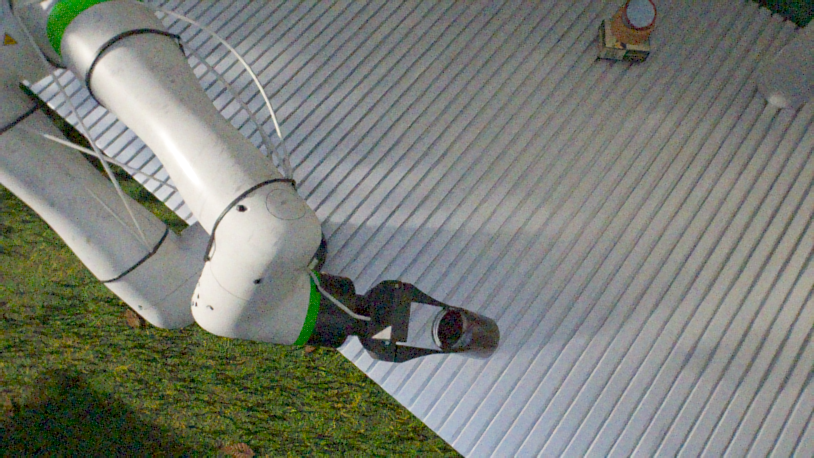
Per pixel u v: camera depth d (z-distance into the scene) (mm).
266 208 516
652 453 932
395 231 1063
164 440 1636
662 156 1118
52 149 659
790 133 1137
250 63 1201
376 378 965
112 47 558
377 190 1092
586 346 995
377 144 1142
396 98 1167
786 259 1053
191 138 540
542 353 979
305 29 1236
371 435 1641
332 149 1133
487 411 945
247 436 1640
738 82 1181
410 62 1200
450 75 1188
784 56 1088
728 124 1144
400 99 1180
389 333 626
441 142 1130
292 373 1705
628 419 951
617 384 960
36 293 1795
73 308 1777
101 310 1775
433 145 1141
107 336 1745
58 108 1168
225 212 515
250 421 1655
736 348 994
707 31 1243
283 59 1203
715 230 1061
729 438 940
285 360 1719
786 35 1225
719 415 953
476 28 1232
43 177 654
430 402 950
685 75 1187
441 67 1195
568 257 1042
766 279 1027
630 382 966
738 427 941
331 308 647
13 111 624
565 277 1029
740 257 1042
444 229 1063
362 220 1069
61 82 1183
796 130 1139
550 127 1142
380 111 1156
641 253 1045
